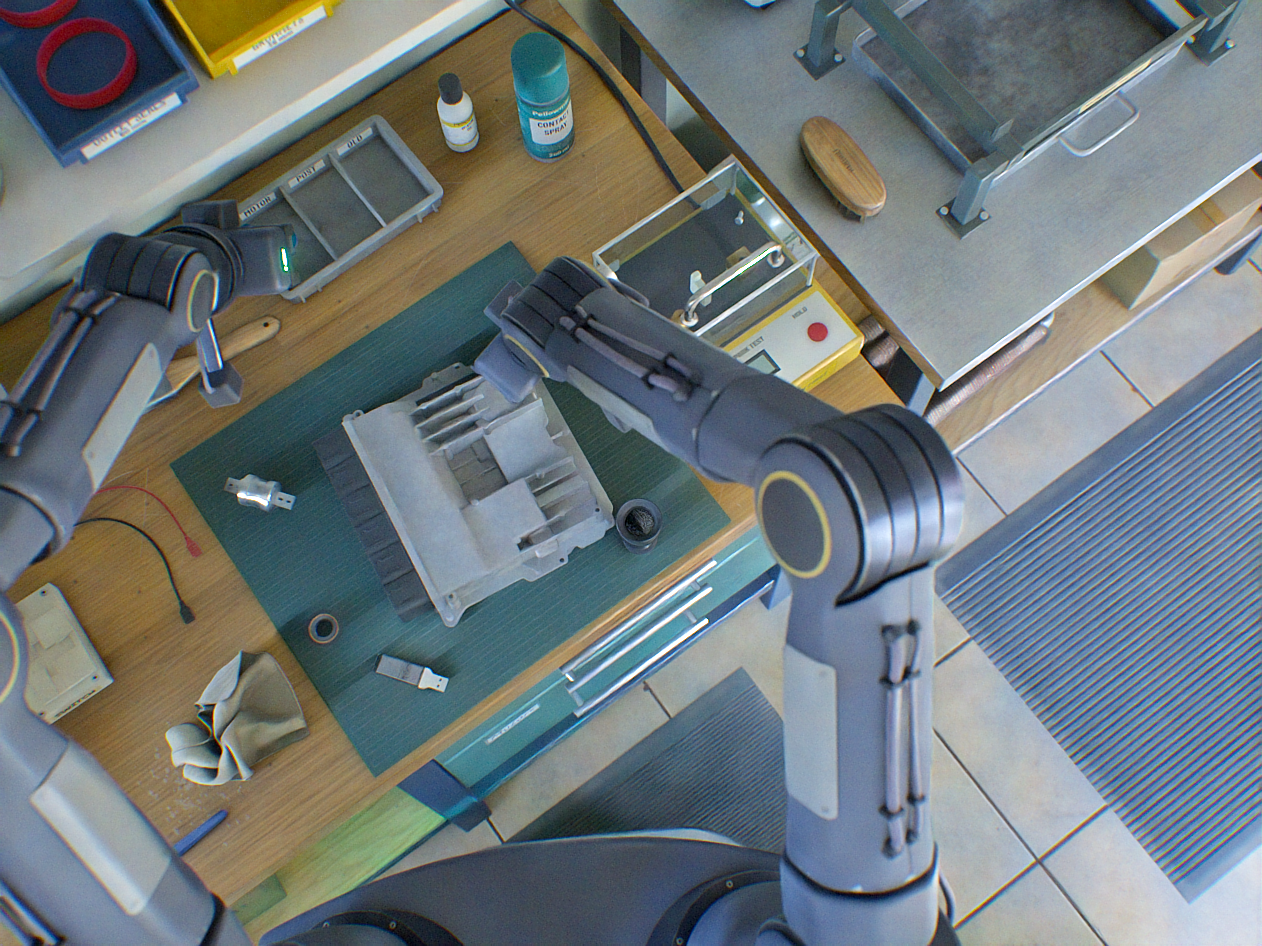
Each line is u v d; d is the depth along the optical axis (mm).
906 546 766
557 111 1391
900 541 761
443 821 1911
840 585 768
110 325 904
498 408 1350
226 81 997
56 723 1295
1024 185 1459
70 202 969
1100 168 1463
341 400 1388
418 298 1425
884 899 853
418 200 1456
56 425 845
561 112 1397
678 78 1523
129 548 1348
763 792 2096
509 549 1297
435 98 1500
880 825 833
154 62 999
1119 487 2232
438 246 1443
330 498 1355
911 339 1407
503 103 1495
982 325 1410
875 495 750
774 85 1505
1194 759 2095
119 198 969
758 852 1121
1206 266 2140
